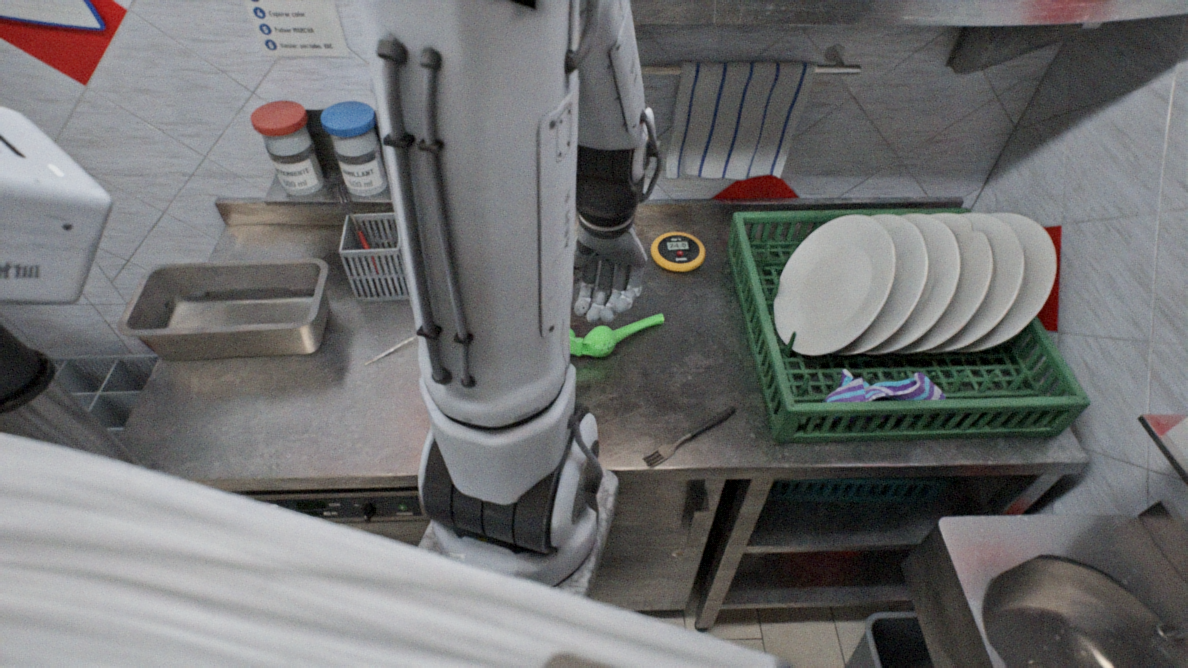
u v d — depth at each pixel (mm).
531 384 428
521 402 429
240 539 162
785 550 1439
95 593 153
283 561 159
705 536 1434
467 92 292
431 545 627
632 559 1509
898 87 1343
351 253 1268
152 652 146
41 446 178
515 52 289
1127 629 1069
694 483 1262
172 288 1301
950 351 1325
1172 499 1079
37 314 1724
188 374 1238
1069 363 1275
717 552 1498
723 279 1439
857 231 1241
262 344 1235
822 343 1217
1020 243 1164
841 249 1270
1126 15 949
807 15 923
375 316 1342
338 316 1339
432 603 153
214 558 159
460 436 450
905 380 1190
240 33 1216
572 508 531
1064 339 1287
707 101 1263
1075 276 1259
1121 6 940
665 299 1396
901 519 1472
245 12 1190
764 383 1231
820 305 1267
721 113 1281
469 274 359
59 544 160
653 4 904
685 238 1496
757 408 1224
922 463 1161
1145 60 1126
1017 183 1418
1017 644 1105
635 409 1214
